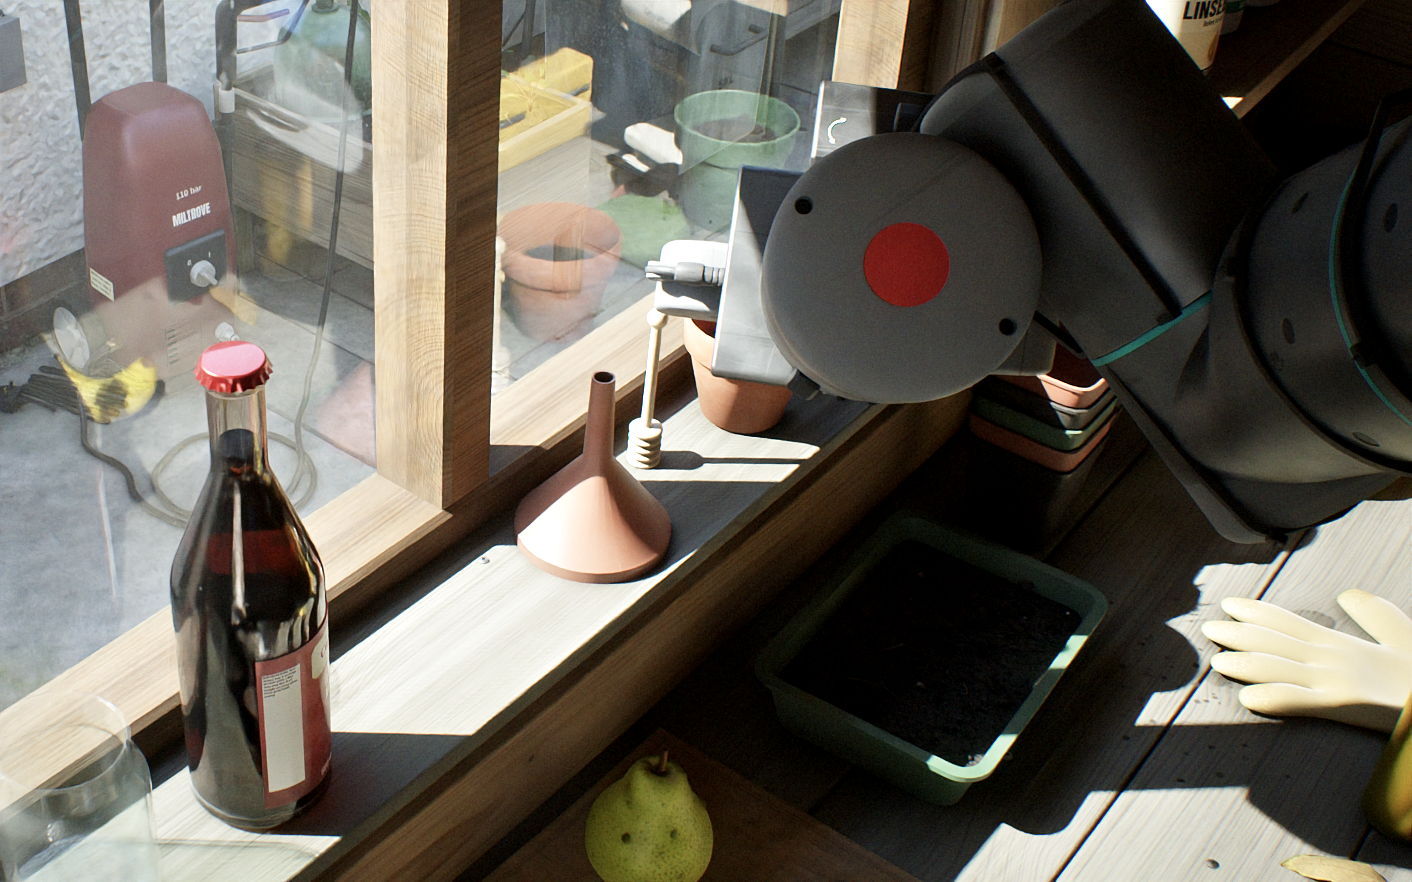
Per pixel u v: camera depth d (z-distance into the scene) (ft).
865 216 2.017
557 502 3.263
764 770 3.750
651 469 3.519
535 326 10.686
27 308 10.498
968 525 4.435
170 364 9.911
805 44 14.190
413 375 3.180
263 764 2.648
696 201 11.974
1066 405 4.043
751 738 3.832
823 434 3.607
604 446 3.211
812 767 3.753
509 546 3.325
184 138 9.457
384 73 2.906
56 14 9.751
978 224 1.991
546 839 3.598
